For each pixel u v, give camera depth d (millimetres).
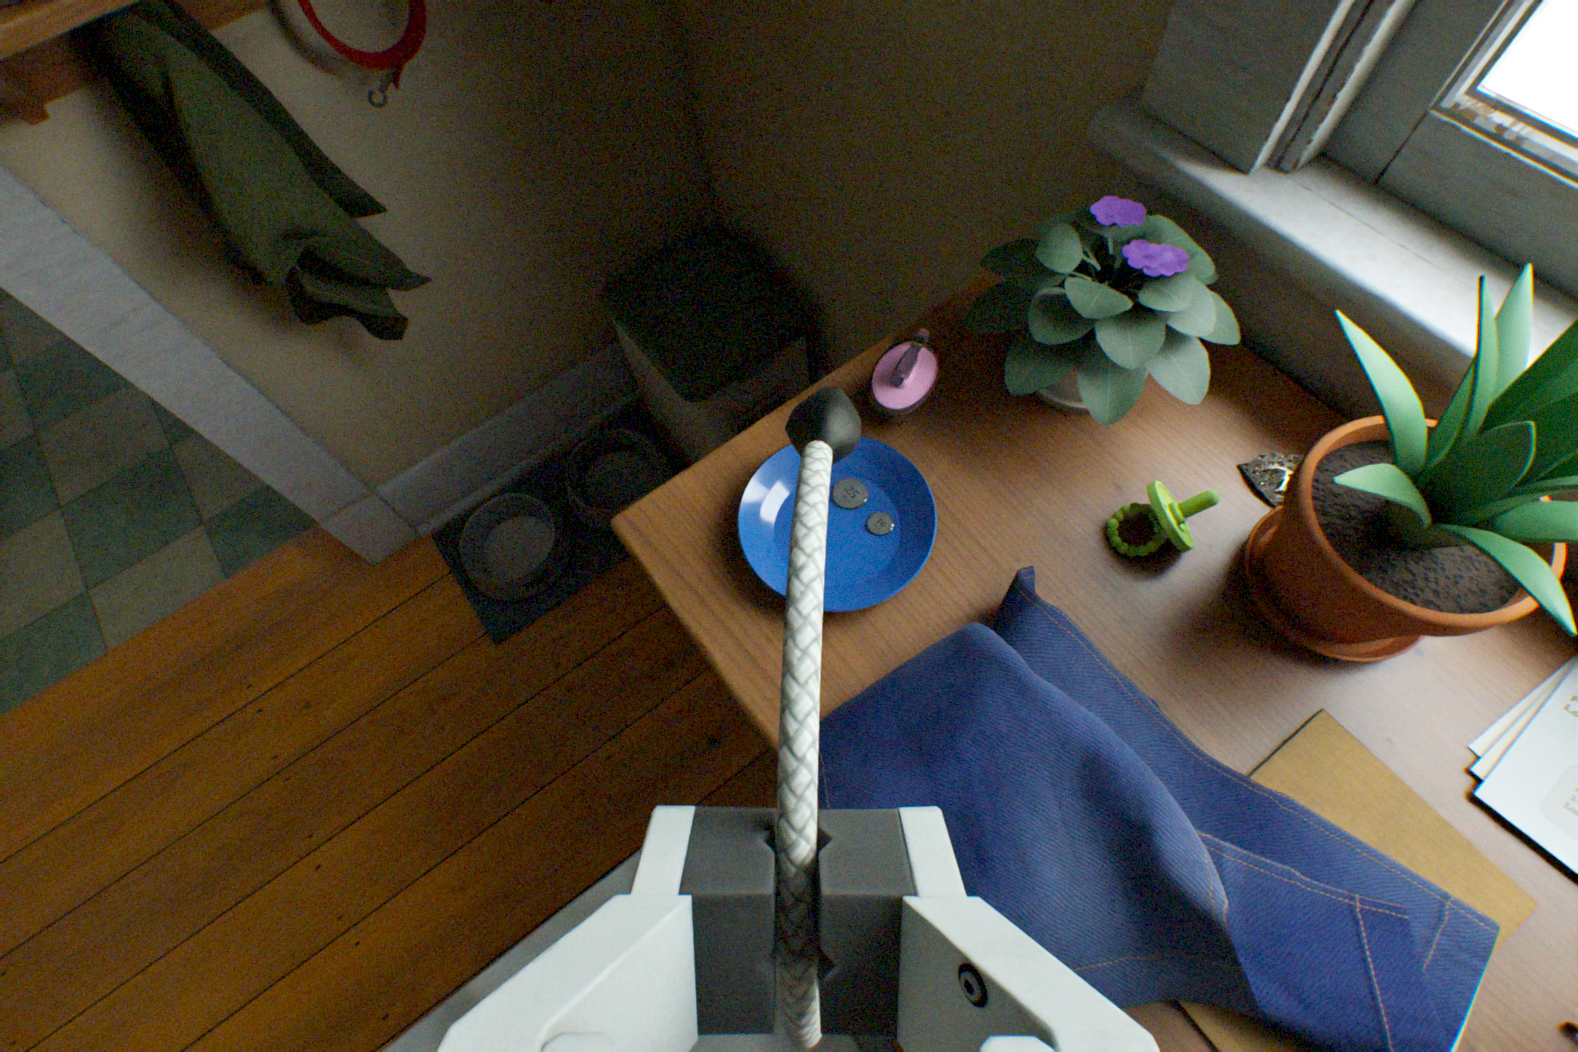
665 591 534
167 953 1212
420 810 1272
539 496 1513
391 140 985
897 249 969
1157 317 480
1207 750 459
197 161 754
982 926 74
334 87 907
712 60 1079
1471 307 461
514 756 1298
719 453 579
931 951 75
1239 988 369
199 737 1359
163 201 886
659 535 553
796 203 1120
